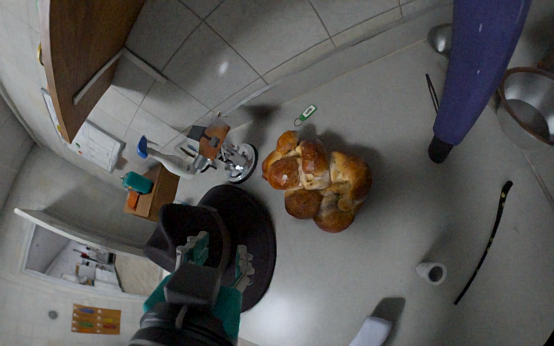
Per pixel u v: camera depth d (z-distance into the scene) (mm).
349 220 188
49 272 1464
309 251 223
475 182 81
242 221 306
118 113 543
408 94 212
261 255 257
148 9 248
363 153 243
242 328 190
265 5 256
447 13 127
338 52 302
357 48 283
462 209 86
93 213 1488
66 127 215
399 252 129
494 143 67
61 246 3078
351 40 287
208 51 350
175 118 558
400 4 179
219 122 352
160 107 513
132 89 443
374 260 148
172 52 348
